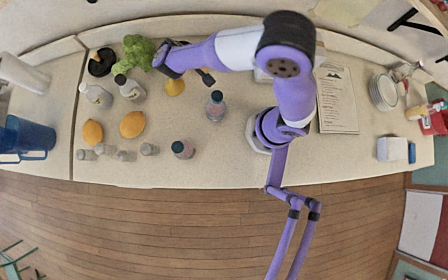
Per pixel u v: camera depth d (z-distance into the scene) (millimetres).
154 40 604
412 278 900
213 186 558
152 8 489
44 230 1329
